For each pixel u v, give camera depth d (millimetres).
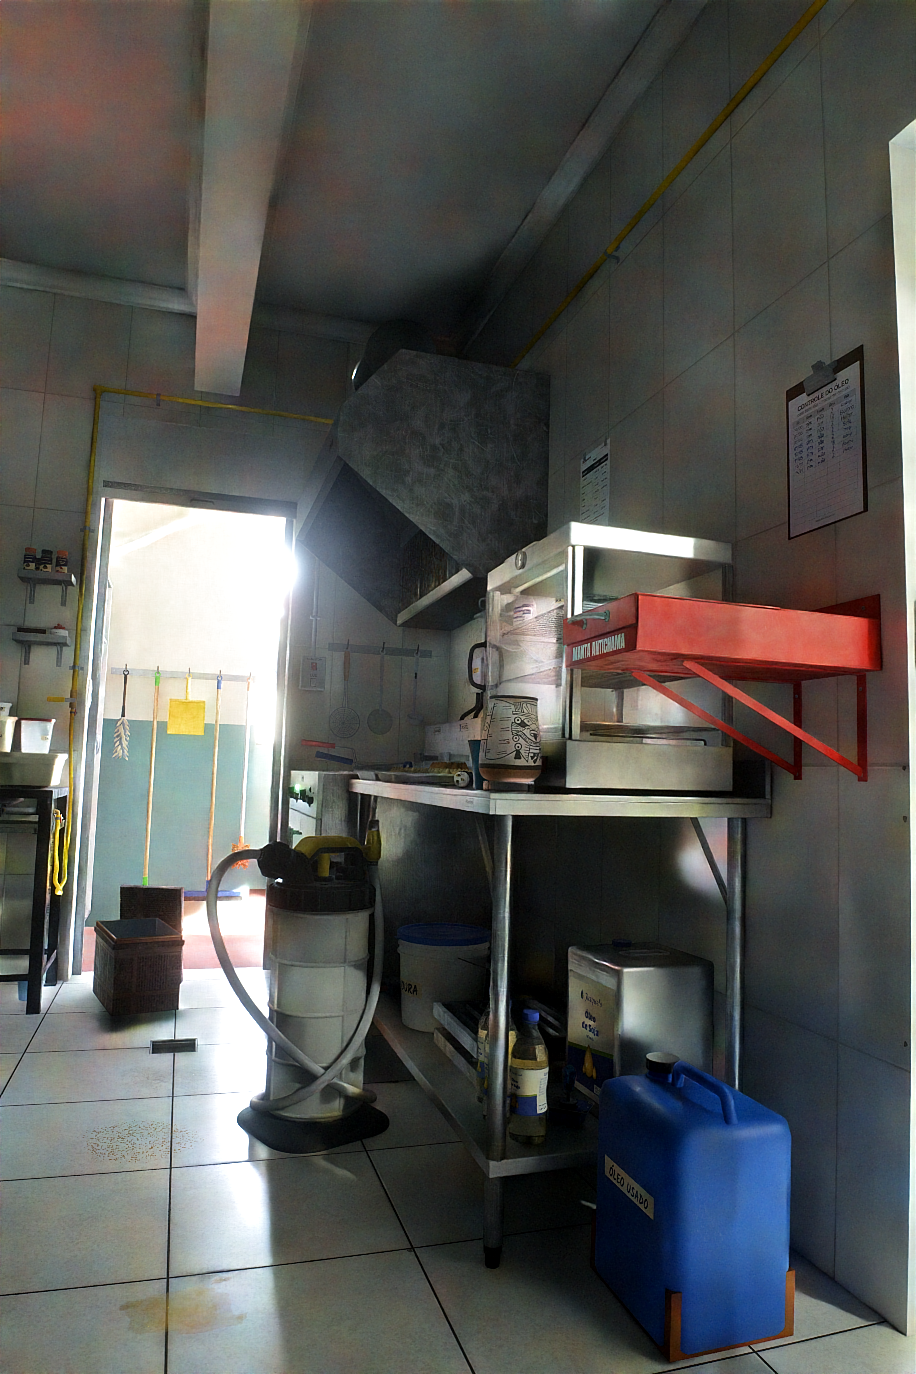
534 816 3058
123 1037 2849
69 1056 2637
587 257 2900
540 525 3088
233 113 2214
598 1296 1495
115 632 4903
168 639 4988
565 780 1681
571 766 1686
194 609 5047
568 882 2758
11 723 3337
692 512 2191
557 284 3143
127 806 4846
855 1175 1526
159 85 2673
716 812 1754
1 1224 1648
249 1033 2954
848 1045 1568
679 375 2287
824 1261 1580
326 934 2159
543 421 3127
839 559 1673
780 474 1861
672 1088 1546
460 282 3769
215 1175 1905
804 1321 1428
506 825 1648
